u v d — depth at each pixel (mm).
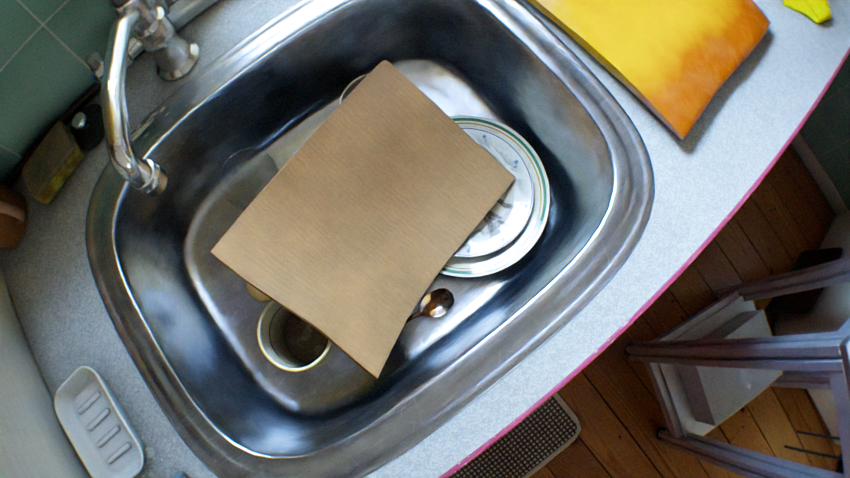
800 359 522
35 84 389
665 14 463
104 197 447
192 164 529
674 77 446
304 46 507
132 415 403
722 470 1131
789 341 564
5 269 431
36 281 429
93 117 452
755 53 487
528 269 566
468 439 404
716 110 468
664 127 463
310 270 493
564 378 415
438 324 564
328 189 529
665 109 443
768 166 456
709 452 867
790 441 1137
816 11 500
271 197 487
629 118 462
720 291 1198
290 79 538
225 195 595
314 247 506
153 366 413
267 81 513
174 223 555
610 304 427
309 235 507
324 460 398
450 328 560
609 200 448
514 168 584
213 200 591
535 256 574
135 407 405
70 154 431
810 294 1083
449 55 606
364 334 498
